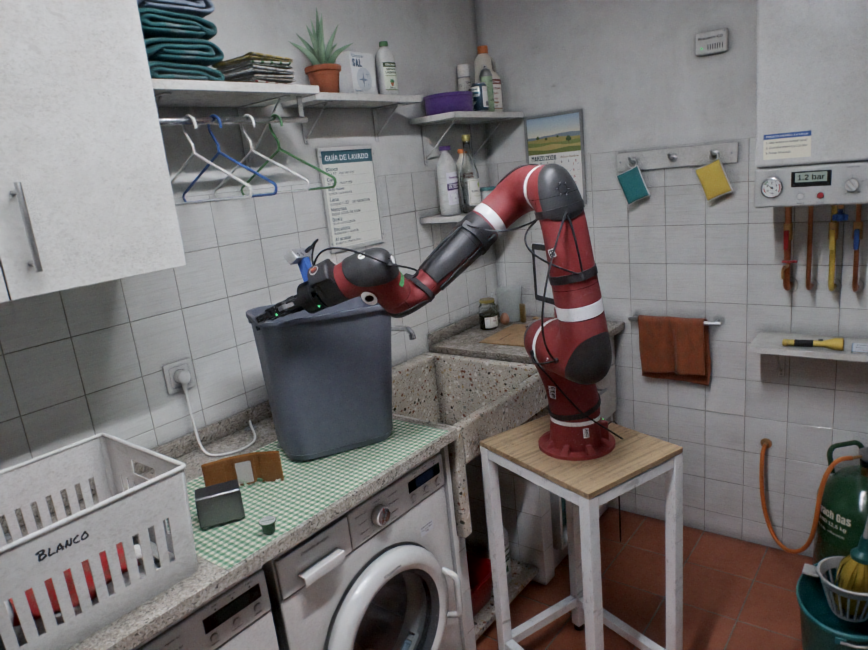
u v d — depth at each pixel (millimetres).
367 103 2108
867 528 1830
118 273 1285
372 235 2320
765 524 2518
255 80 1633
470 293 2844
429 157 2554
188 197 1746
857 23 1709
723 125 2248
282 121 1712
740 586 2323
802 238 2185
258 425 1938
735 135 2233
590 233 2664
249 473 1546
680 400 2608
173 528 1163
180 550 1180
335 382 1612
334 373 1604
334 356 1594
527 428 1902
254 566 1249
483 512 2552
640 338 2567
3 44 1094
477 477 2523
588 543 1535
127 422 1655
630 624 2197
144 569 1167
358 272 1359
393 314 1465
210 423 1851
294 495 1475
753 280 2318
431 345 2624
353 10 2175
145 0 1423
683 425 2627
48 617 1001
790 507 2441
